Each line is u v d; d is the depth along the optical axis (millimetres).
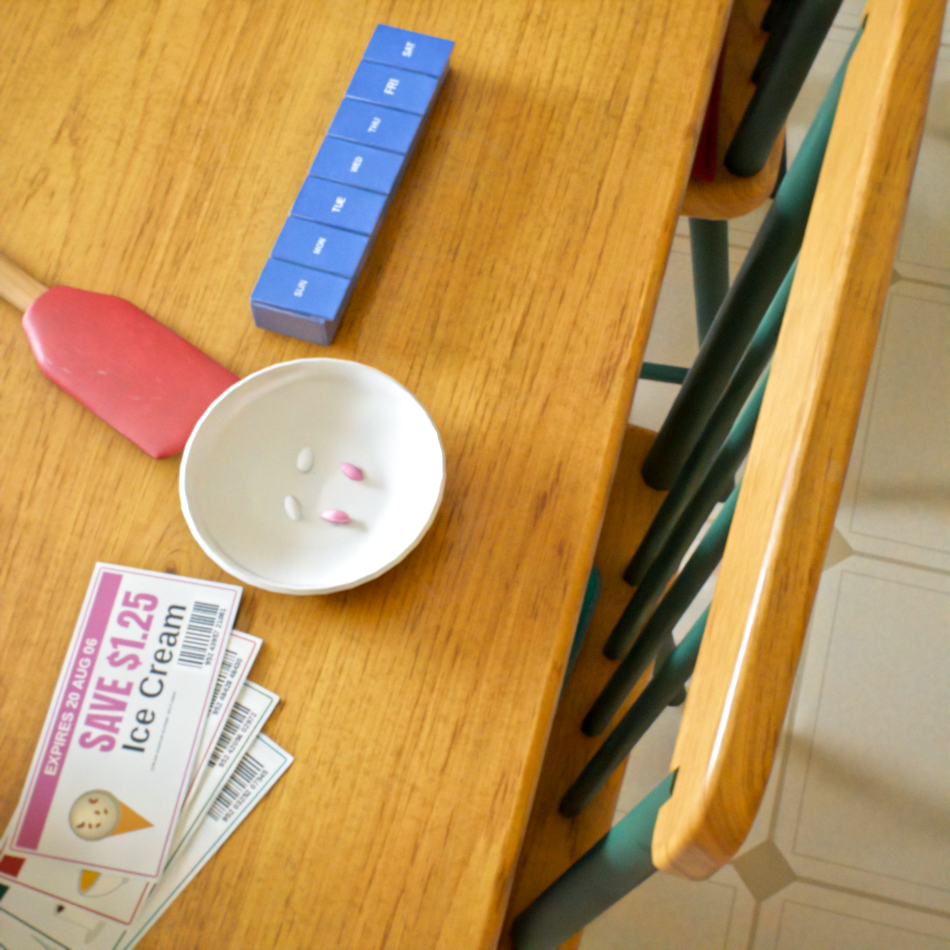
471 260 784
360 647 698
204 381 747
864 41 698
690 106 821
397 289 778
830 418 553
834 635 1493
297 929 647
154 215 802
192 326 773
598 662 1011
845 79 719
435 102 827
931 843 1406
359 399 736
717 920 1383
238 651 697
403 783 672
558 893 781
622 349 760
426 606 706
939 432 1582
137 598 709
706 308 1320
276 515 720
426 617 704
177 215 801
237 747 679
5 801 673
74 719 685
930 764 1437
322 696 689
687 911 1387
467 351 762
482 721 682
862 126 625
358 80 807
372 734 681
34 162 819
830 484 545
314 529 716
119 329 759
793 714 1461
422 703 687
